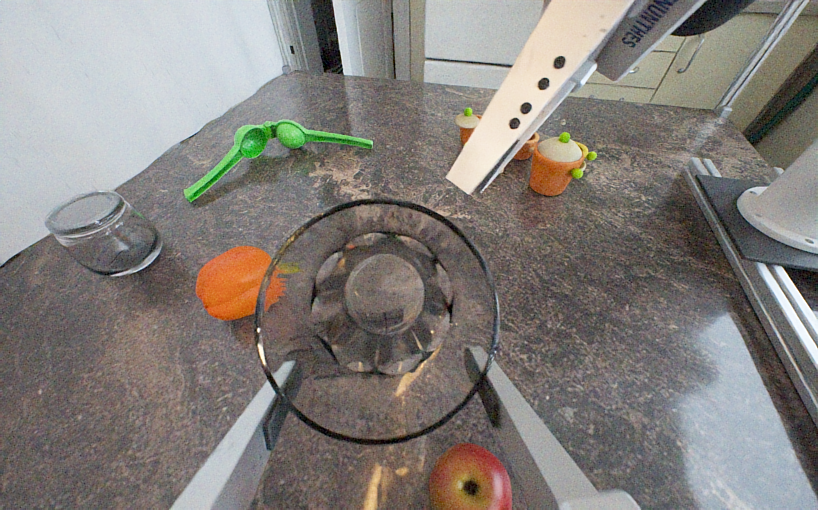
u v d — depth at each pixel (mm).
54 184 469
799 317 338
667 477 266
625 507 60
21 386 320
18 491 263
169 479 268
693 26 123
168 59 593
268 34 817
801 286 395
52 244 453
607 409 302
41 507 256
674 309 374
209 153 614
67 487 264
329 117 713
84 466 274
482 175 104
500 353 340
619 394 311
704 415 298
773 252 385
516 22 1131
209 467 77
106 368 332
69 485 265
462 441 285
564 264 422
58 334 359
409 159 595
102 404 308
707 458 275
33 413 303
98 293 396
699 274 409
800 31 1120
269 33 819
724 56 1222
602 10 84
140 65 547
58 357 340
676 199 511
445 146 626
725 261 423
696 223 473
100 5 479
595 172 563
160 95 588
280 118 711
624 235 457
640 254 433
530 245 445
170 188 540
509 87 96
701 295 387
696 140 634
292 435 289
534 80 93
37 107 433
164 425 295
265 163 590
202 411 303
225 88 727
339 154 609
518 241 451
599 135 650
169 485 265
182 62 619
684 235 456
